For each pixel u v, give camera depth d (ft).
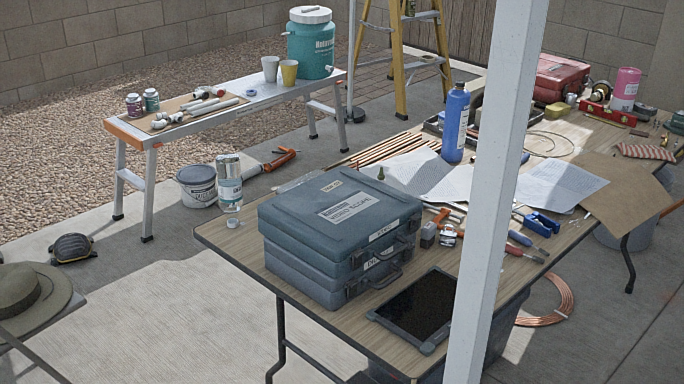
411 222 4.792
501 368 7.428
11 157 11.862
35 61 14.257
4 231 9.725
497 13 1.734
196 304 8.324
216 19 17.459
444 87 14.505
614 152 7.001
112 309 8.197
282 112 13.944
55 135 12.721
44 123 13.221
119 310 8.184
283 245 4.732
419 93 15.104
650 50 13.117
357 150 12.378
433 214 5.798
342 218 4.669
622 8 13.216
